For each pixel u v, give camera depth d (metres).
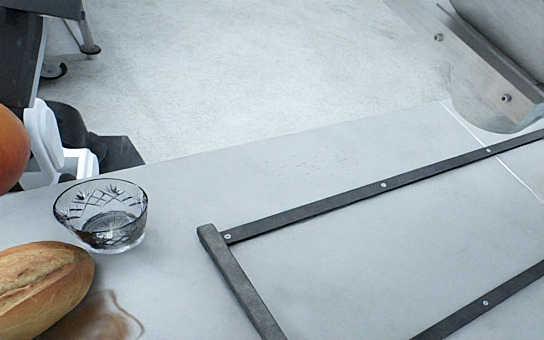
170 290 0.533
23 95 0.253
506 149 0.902
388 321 0.593
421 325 0.604
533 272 0.715
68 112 1.137
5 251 0.444
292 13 2.307
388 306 0.607
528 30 0.228
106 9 1.893
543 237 0.784
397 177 0.757
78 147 1.110
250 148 0.709
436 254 0.688
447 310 0.631
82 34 1.442
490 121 0.344
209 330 0.518
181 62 1.828
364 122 0.832
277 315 0.553
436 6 0.315
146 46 1.825
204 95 1.750
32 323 0.425
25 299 0.420
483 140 0.909
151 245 0.561
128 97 1.628
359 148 0.785
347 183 0.725
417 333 0.595
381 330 0.582
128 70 1.712
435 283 0.654
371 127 0.830
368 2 2.627
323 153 0.751
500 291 0.672
